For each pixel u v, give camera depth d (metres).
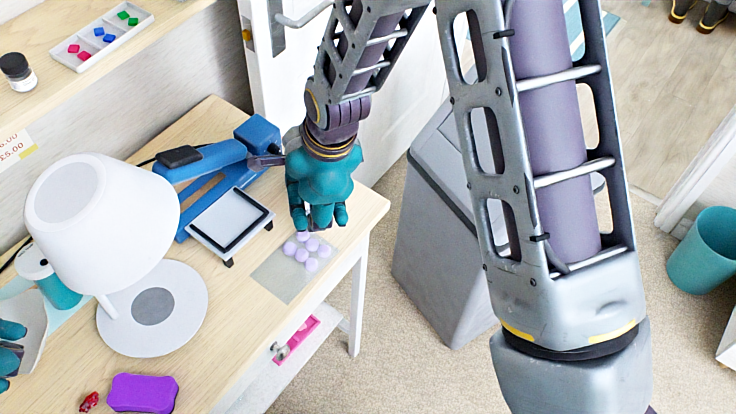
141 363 1.002
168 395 0.945
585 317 0.411
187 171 1.046
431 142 1.445
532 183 0.397
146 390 0.948
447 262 1.596
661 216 2.148
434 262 1.666
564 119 0.411
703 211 1.922
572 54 2.717
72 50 0.863
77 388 0.973
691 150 2.418
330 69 0.744
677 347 1.920
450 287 1.650
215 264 1.117
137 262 0.788
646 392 0.466
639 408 0.457
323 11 1.337
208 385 0.987
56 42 0.884
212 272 1.107
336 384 1.793
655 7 2.959
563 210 0.419
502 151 0.429
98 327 1.018
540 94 0.405
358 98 0.799
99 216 0.739
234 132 1.186
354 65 0.661
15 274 1.084
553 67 0.404
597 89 0.425
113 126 1.198
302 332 1.682
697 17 2.930
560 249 0.424
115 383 0.952
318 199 0.955
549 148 0.411
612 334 0.416
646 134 2.456
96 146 1.188
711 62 2.740
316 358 1.836
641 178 2.319
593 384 0.413
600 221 2.191
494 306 0.474
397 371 1.826
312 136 0.884
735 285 2.064
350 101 0.795
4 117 0.795
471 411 1.768
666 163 2.371
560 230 0.422
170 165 1.007
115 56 0.877
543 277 0.408
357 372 1.817
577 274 0.412
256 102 1.349
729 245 2.000
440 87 2.281
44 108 0.822
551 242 0.424
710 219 1.977
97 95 1.124
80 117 1.117
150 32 0.909
